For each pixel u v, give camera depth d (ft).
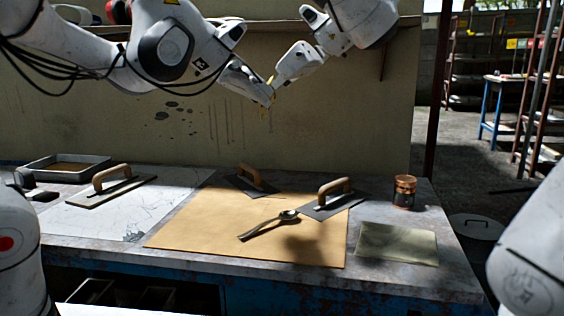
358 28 2.075
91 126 5.085
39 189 4.026
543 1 11.107
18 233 1.584
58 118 5.161
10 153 5.545
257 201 3.564
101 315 2.632
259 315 2.804
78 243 2.909
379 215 3.263
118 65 2.070
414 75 3.982
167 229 3.063
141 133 4.949
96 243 2.903
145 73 1.933
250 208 3.417
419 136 16.504
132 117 4.901
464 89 23.277
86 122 5.082
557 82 10.407
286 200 3.573
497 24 21.896
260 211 3.352
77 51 1.977
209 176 4.307
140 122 4.899
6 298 1.793
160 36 1.895
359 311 2.596
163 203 3.589
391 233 2.888
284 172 4.386
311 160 4.545
